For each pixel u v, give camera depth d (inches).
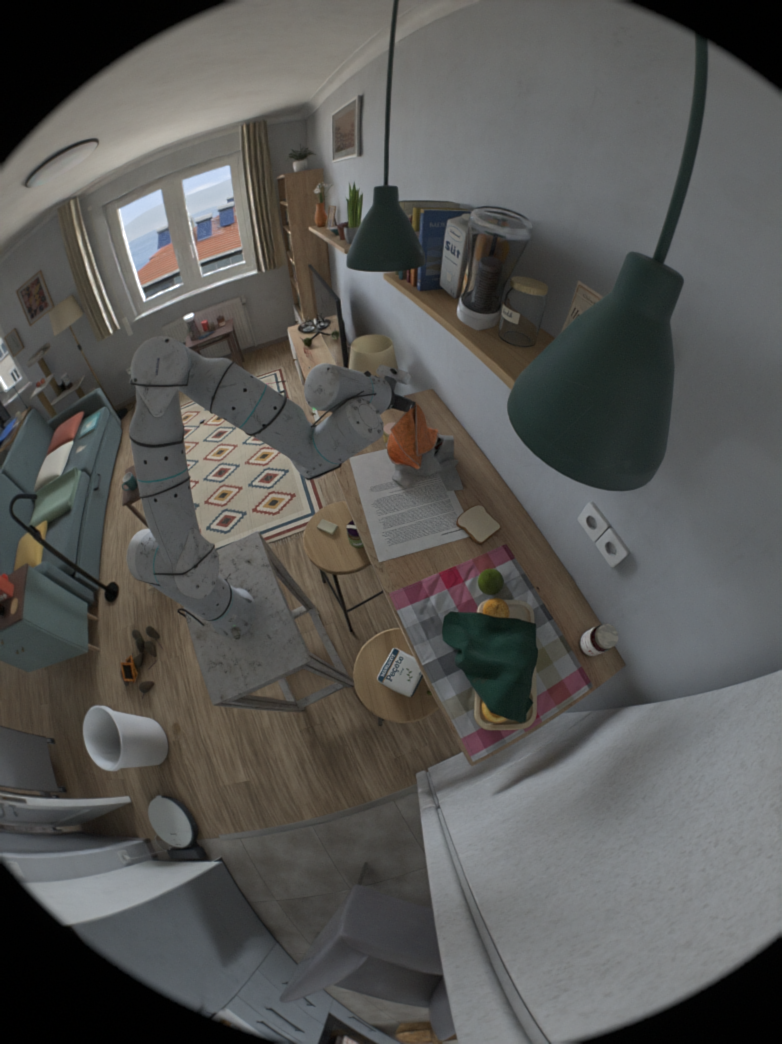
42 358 62.22
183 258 80.45
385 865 40.04
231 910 21.91
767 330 10.15
